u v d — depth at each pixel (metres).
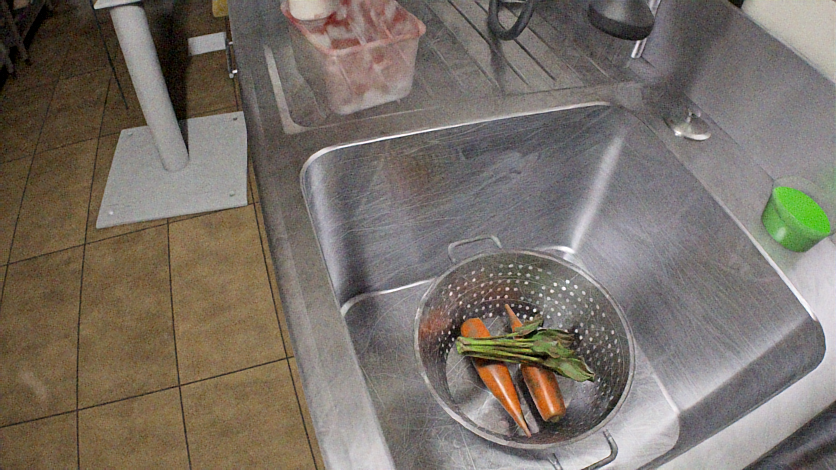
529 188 0.697
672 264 0.611
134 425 1.126
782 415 0.356
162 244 1.503
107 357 1.235
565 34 0.752
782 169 0.541
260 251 1.520
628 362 0.573
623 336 0.599
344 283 0.687
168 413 1.160
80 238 1.487
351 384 0.357
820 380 0.379
